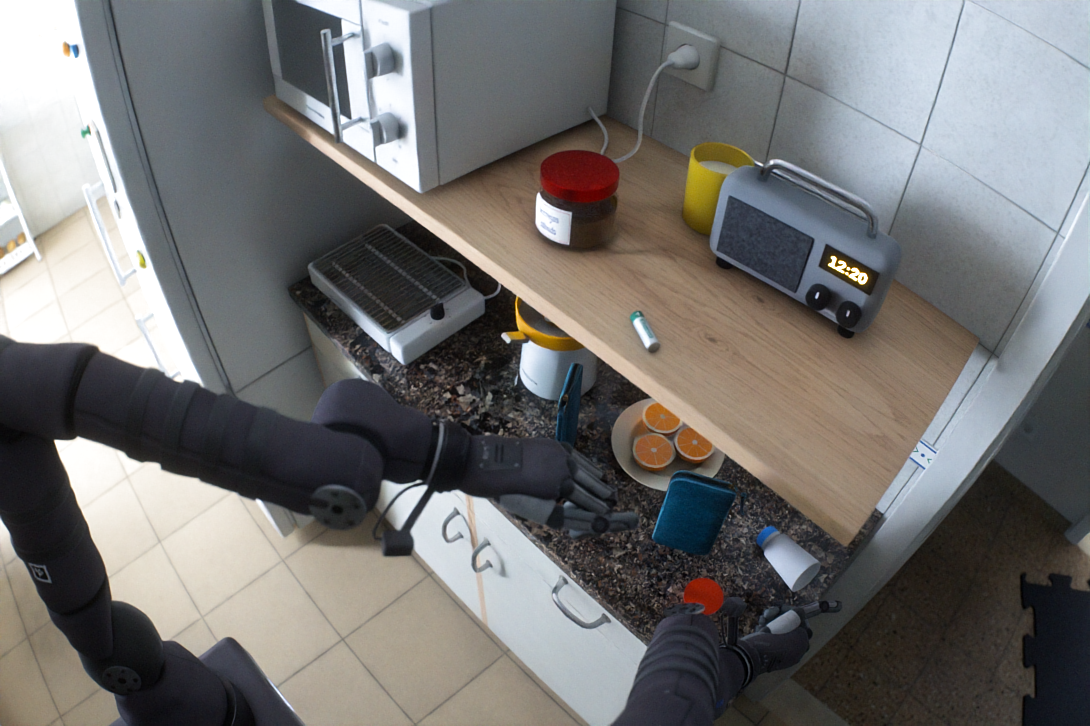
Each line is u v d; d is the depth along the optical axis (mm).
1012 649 1780
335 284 1366
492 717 1690
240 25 1020
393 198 915
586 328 742
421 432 593
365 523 2072
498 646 1834
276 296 1463
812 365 721
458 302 1345
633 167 964
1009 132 608
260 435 495
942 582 1971
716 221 779
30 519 482
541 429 1226
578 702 1545
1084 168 552
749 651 751
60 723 1459
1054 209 607
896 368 725
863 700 1715
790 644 783
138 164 1028
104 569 593
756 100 856
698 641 617
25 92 2528
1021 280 686
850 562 1176
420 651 1807
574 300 770
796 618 804
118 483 2077
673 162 981
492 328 1386
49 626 1670
